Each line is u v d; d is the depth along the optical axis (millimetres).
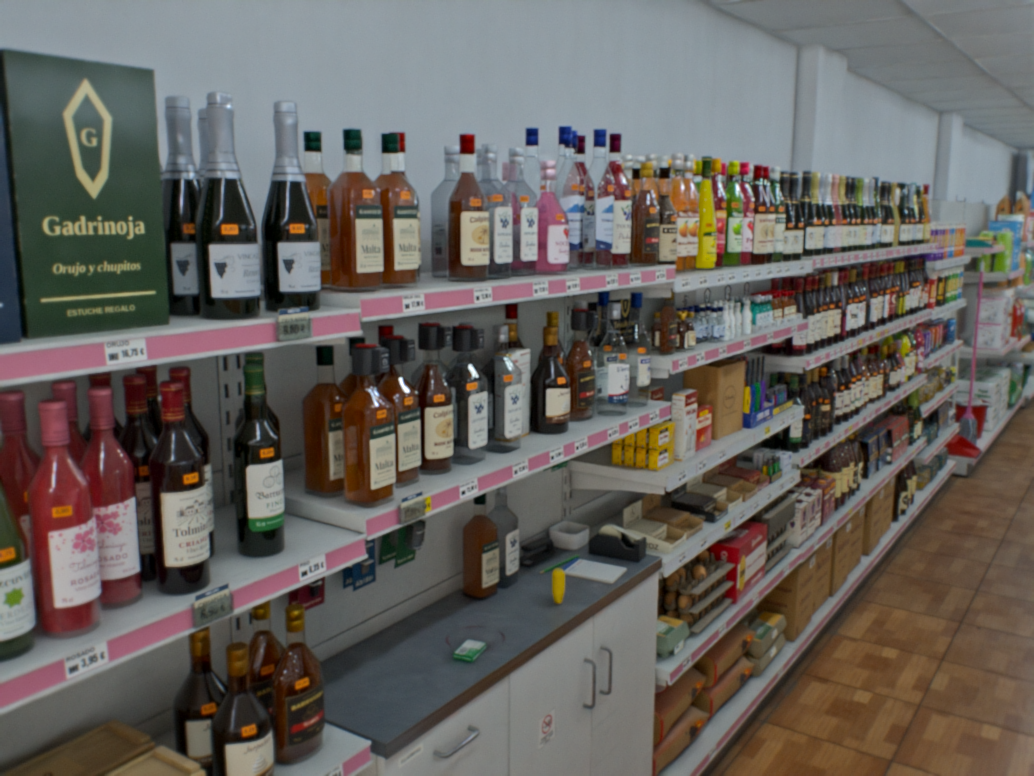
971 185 8466
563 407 2177
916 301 5196
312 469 1690
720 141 3669
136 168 1223
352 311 1505
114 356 1168
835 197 3831
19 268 1120
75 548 1176
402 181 1648
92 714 1555
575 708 2290
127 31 1568
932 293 5585
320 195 1604
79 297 1178
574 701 2282
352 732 1726
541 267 2057
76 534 1175
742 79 3789
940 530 5591
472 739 1871
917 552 5222
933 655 3997
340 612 2028
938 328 5866
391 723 1749
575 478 2790
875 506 4768
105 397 1250
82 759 1419
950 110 6844
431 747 1812
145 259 1248
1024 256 8182
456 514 2342
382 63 2075
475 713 1927
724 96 3657
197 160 1706
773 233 3186
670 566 2678
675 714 2885
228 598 1339
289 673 1558
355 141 1558
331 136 1972
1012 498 6234
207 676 1534
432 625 2167
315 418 1666
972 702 3612
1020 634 4202
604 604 2343
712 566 3135
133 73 1206
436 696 1848
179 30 1649
